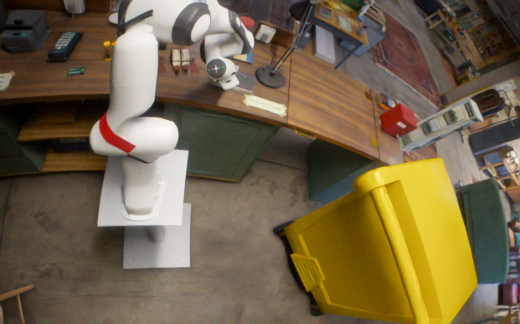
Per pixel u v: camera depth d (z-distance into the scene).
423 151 3.364
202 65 0.751
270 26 0.810
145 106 0.356
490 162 5.107
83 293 1.157
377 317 1.434
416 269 1.061
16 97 0.275
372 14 1.978
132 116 0.354
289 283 2.054
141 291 1.400
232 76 0.647
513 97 5.403
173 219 0.803
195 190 1.593
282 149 1.994
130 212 0.687
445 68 4.755
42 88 0.342
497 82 2.921
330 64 2.070
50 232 0.984
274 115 0.978
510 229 5.095
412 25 4.039
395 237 0.927
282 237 2.014
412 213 0.932
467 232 3.872
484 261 3.588
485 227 3.511
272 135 1.142
